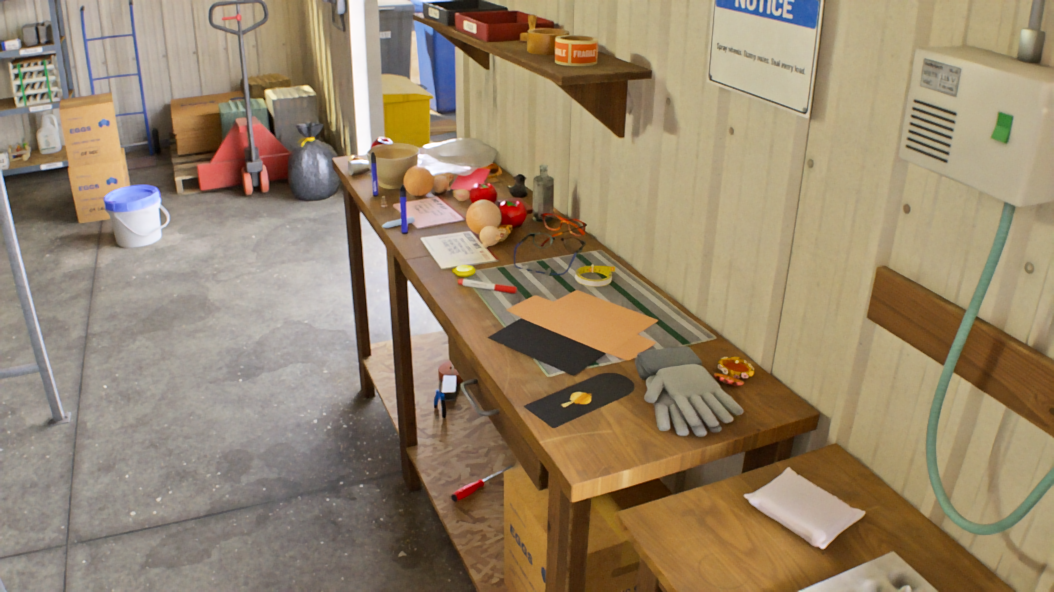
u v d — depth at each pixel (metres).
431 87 6.956
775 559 1.157
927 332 1.156
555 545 1.442
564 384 1.526
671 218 1.840
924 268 1.194
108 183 4.698
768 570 1.138
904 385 1.270
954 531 1.206
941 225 1.150
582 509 1.356
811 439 1.509
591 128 2.116
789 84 1.372
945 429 1.179
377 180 2.424
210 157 5.511
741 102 1.538
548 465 1.344
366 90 4.686
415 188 2.393
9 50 5.038
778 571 1.135
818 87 1.338
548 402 1.470
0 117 5.598
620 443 1.364
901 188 1.207
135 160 5.846
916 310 1.170
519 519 1.831
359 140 4.794
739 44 1.475
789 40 1.350
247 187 5.045
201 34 5.963
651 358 1.563
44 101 5.293
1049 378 0.969
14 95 5.579
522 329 1.703
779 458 1.510
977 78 0.897
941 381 1.087
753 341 1.634
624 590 1.739
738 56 1.485
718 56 1.541
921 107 0.985
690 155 1.729
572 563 1.403
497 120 2.729
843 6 1.243
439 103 6.939
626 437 1.379
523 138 2.547
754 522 1.230
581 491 1.279
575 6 2.085
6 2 5.281
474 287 1.886
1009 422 1.081
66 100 4.628
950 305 1.115
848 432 1.406
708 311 1.767
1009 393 1.032
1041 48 0.914
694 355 1.574
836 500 1.226
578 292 1.864
